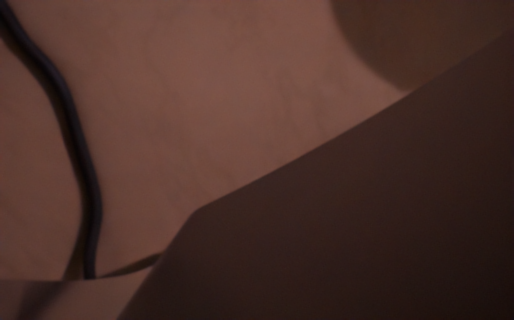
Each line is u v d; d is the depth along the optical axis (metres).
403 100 0.165
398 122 0.155
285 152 0.475
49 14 0.464
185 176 0.479
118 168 0.479
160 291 0.151
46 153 0.479
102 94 0.471
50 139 0.477
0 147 0.479
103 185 0.481
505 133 0.117
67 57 0.468
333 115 0.470
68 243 0.488
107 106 0.472
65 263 0.491
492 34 0.459
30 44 0.461
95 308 0.329
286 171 0.172
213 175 0.478
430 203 0.114
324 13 0.459
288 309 0.114
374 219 0.123
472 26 0.458
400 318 0.093
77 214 0.485
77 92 0.471
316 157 0.168
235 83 0.468
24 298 0.337
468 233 0.099
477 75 0.148
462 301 0.087
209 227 0.168
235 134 0.473
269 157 0.475
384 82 0.466
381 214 0.123
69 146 0.477
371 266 0.110
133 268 0.490
